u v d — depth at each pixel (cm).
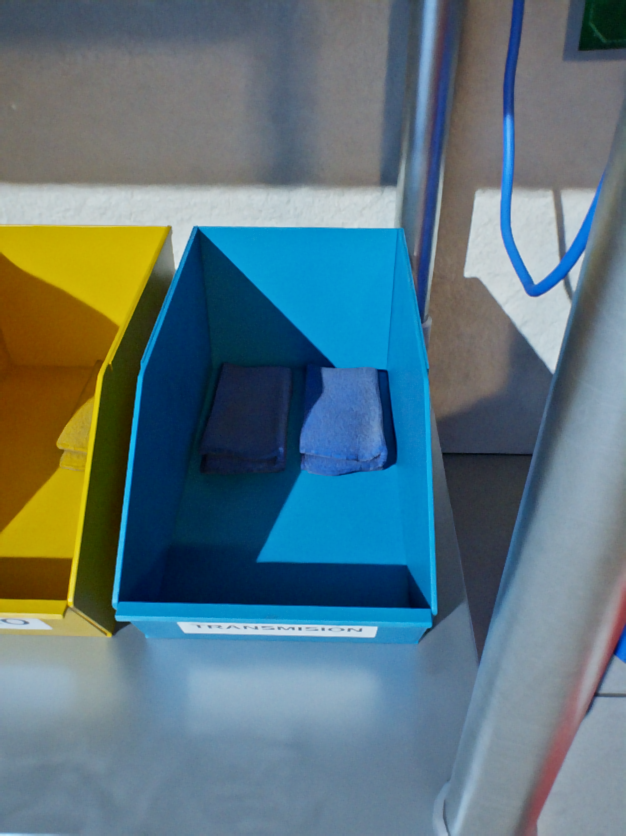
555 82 63.5
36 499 52.1
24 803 35.8
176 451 50.1
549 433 19.3
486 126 66.0
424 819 35.1
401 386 52.3
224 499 52.1
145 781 36.6
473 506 83.0
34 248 58.6
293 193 70.4
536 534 20.9
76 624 40.4
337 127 66.4
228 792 36.2
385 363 64.5
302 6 60.4
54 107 66.0
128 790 36.3
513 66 51.5
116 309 61.9
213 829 34.8
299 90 64.5
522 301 77.0
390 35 61.6
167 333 46.7
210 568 47.1
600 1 57.2
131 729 38.8
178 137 67.4
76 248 58.4
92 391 59.6
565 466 18.9
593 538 19.4
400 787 36.4
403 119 59.9
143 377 40.7
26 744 38.1
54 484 53.4
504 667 24.7
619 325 16.0
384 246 57.6
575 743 60.8
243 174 69.4
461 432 88.4
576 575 20.4
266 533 49.5
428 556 37.4
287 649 42.7
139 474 40.2
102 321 62.7
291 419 59.5
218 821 35.1
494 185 69.3
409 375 47.4
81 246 58.3
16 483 53.5
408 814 35.3
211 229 57.1
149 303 51.1
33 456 55.9
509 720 25.8
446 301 77.3
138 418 39.8
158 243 58.0
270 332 62.9
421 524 40.3
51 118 66.6
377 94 64.5
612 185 15.2
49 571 46.9
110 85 64.7
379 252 57.9
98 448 40.1
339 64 63.1
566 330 18.2
